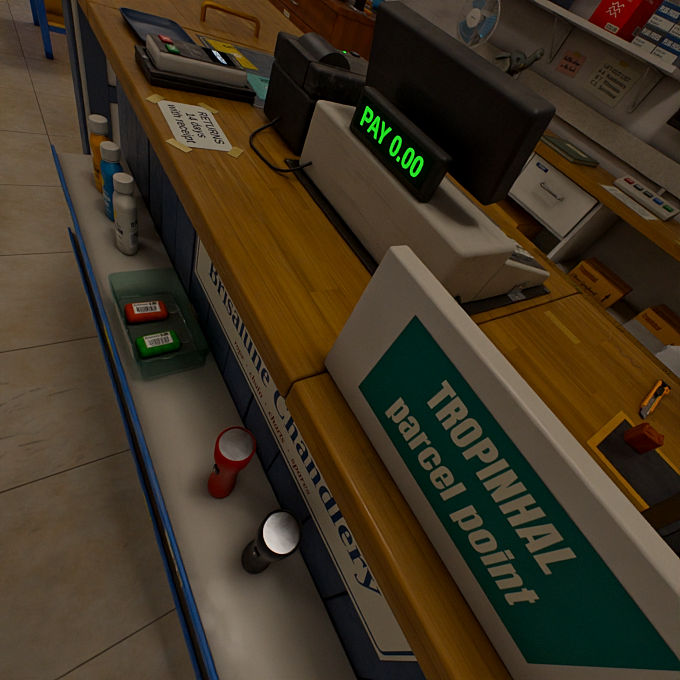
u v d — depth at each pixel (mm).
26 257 1382
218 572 471
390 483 314
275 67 627
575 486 192
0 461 971
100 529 958
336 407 343
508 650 251
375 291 285
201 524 498
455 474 257
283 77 615
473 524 253
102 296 663
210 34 888
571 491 194
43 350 1190
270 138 649
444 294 249
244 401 586
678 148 1670
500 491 229
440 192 477
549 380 495
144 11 820
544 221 1794
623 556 180
